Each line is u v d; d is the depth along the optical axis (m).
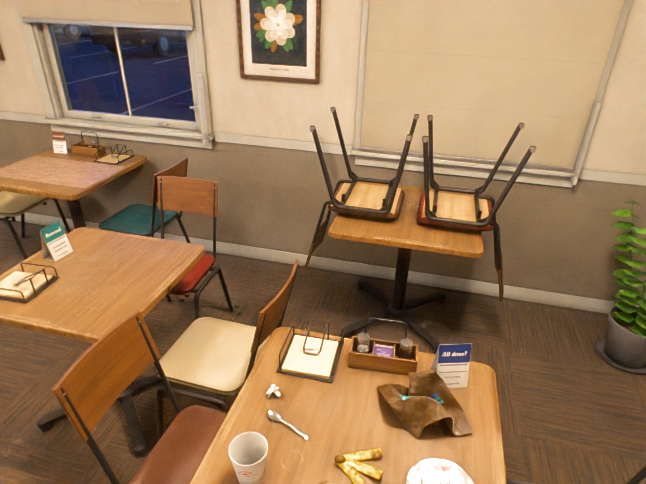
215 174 3.257
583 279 2.948
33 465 1.965
